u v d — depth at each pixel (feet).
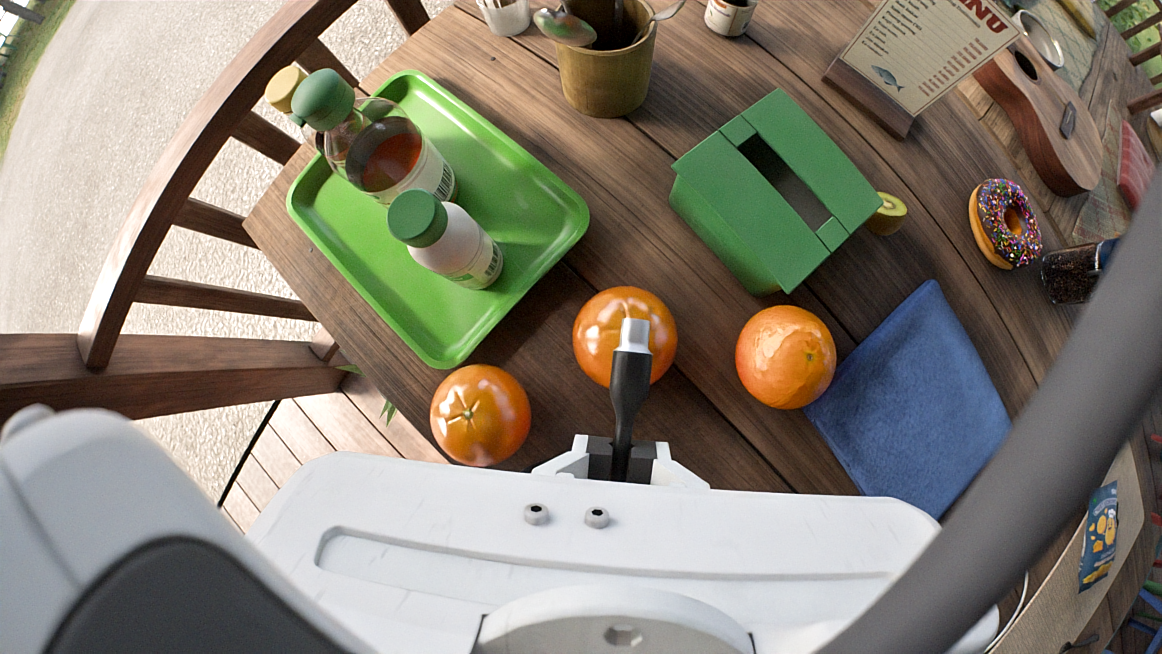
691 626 0.240
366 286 1.236
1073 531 1.328
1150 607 3.953
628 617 0.238
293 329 3.724
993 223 1.090
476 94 1.224
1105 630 1.388
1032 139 1.988
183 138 1.041
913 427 1.247
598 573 0.337
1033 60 1.743
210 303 1.816
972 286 1.249
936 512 1.276
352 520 0.348
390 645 0.244
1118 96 1.918
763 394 1.121
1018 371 1.271
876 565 0.337
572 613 0.241
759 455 1.389
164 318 3.730
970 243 1.234
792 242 1.004
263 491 3.883
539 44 1.202
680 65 1.204
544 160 1.245
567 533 0.365
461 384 1.092
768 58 1.191
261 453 3.845
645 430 1.314
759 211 0.999
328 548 0.323
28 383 0.783
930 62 0.878
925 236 1.238
